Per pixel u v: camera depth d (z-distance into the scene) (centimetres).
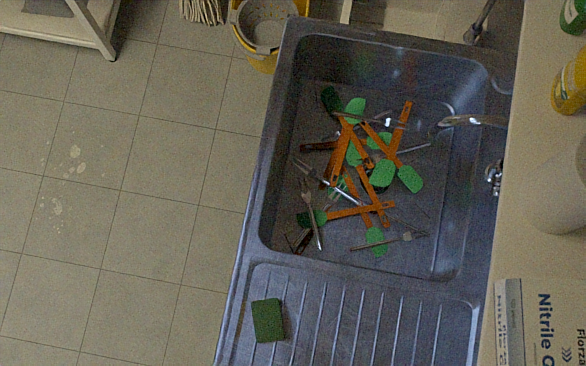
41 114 263.7
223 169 258.1
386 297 158.9
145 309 247.3
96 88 265.7
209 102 263.8
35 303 248.3
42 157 260.0
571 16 109.2
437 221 190.4
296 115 197.5
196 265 250.5
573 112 109.1
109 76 266.7
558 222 99.4
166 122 262.3
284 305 158.8
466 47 170.9
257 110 262.8
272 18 252.7
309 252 189.0
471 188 164.0
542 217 101.6
